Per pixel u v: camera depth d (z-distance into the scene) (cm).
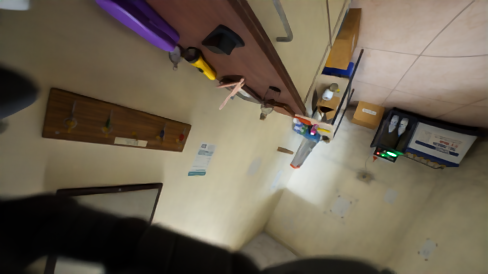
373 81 148.3
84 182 39.4
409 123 174.3
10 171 27.3
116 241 5.5
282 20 22.1
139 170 52.8
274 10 24.1
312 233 245.4
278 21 26.2
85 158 37.7
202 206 94.0
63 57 27.0
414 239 157.0
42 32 24.0
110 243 5.4
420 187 175.4
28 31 23.1
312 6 33.1
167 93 50.0
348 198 224.0
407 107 157.9
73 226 5.2
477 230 107.5
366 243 201.7
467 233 111.4
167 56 44.7
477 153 133.6
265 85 44.2
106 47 32.1
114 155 44.1
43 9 23.3
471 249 105.5
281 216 277.6
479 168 125.9
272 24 25.3
